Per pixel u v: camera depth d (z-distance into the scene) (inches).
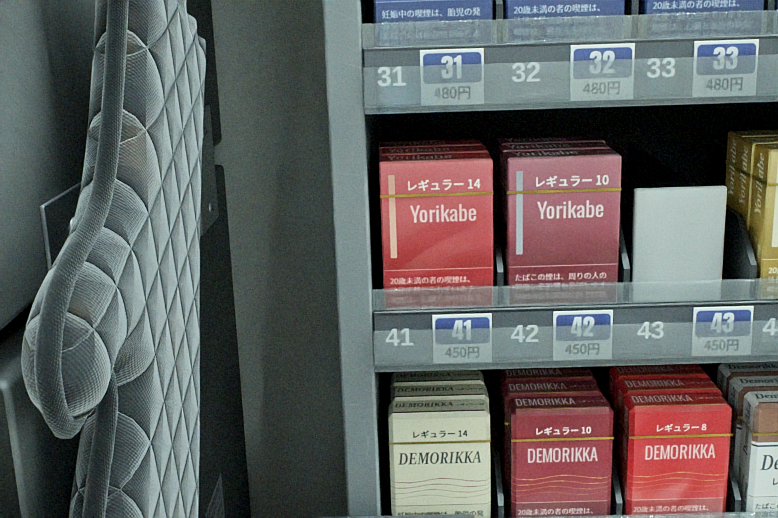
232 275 32.18
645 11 18.64
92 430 14.12
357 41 18.65
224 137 30.99
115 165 14.23
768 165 19.39
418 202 19.60
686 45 18.60
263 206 31.56
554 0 18.57
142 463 14.24
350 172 19.30
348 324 20.13
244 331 32.68
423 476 21.18
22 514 13.88
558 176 19.45
